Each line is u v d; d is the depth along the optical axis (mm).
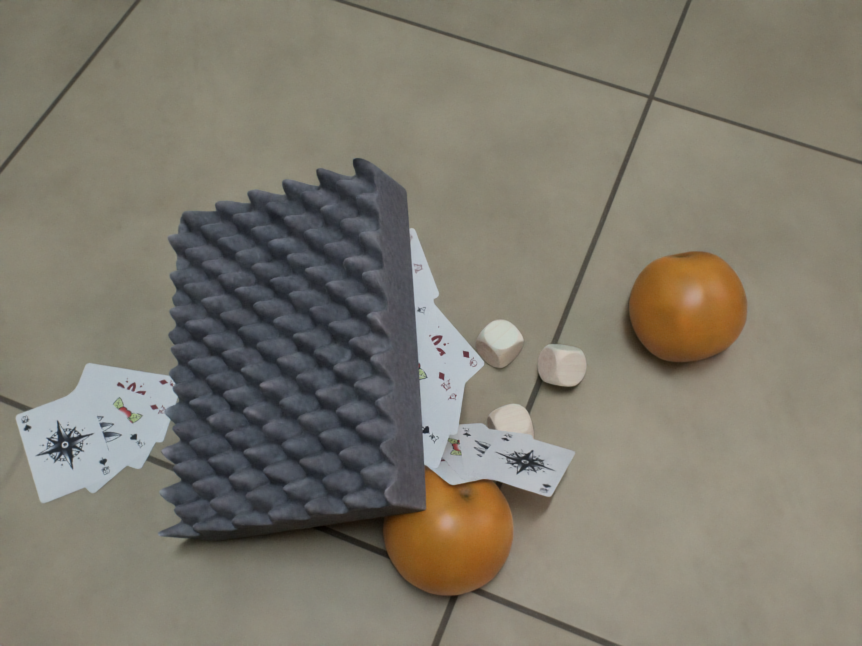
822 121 772
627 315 676
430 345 562
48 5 806
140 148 734
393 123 755
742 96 782
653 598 579
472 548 529
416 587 577
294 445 521
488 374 649
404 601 573
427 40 801
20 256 683
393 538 542
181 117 751
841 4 839
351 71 781
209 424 545
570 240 706
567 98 774
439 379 557
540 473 559
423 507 529
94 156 729
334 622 565
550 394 643
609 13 824
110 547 583
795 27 823
